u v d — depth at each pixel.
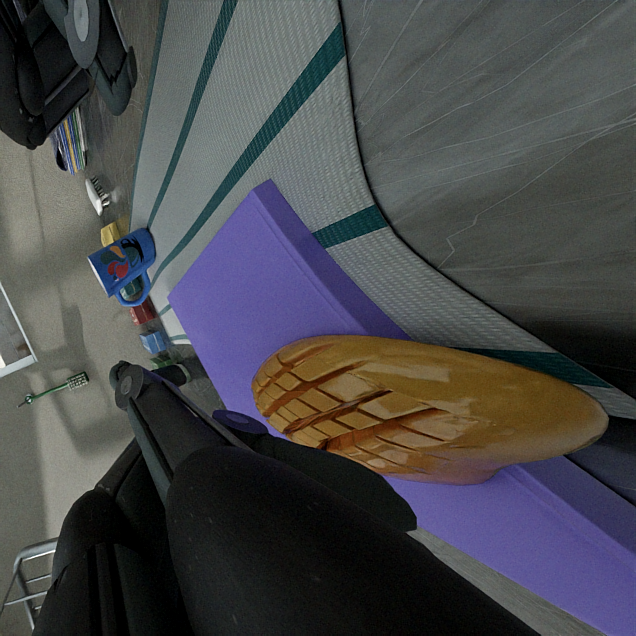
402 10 0.063
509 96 0.056
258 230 0.099
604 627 0.079
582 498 0.069
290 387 0.097
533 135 0.055
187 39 0.115
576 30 0.051
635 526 0.068
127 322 0.554
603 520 0.068
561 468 0.070
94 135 0.316
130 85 0.100
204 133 0.119
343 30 0.070
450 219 0.064
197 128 0.123
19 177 0.548
